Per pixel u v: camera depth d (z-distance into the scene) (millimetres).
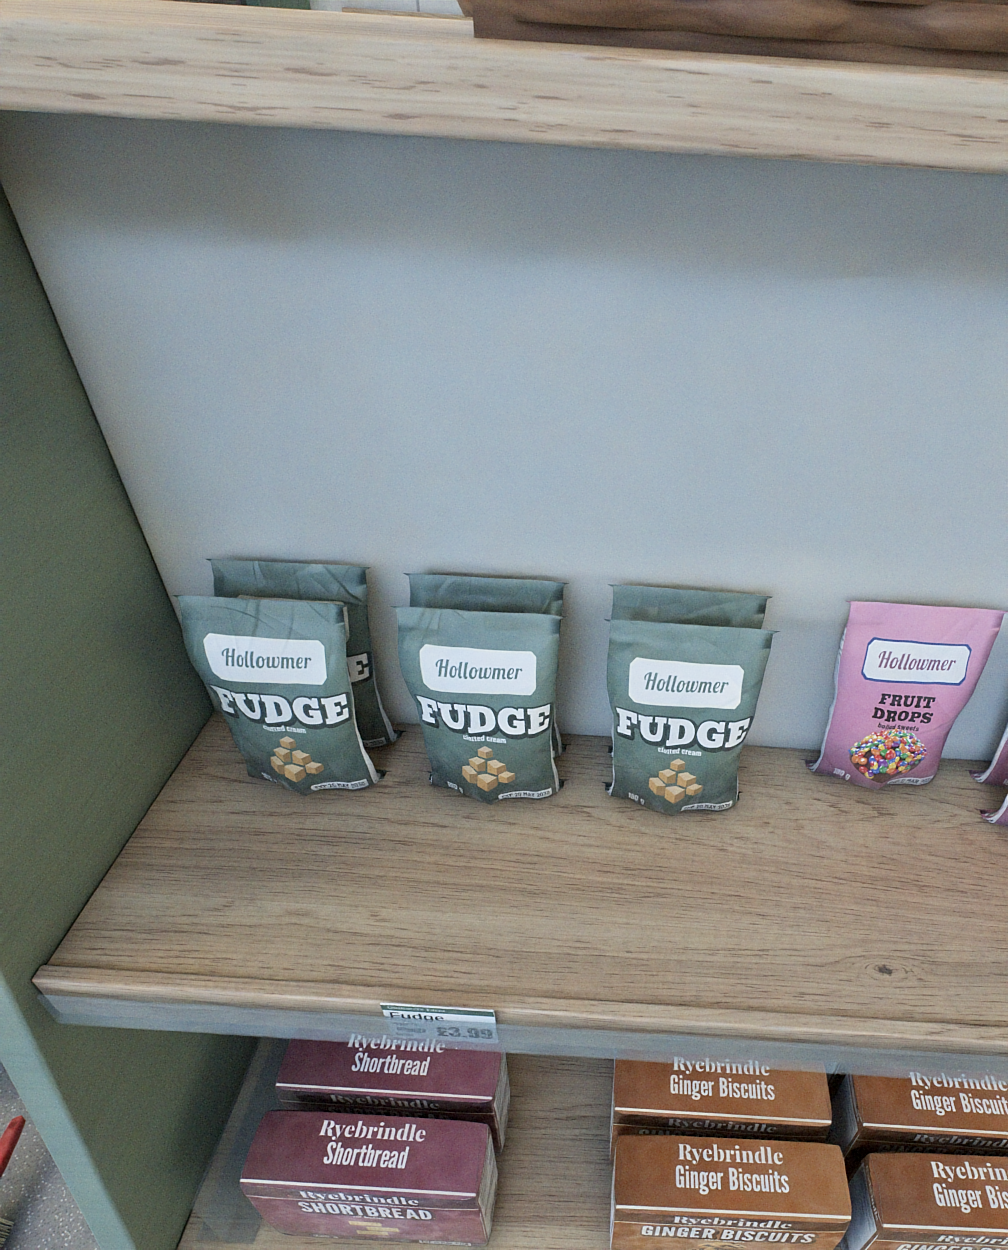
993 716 657
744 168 413
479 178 421
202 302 468
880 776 636
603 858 590
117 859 568
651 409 499
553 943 535
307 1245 692
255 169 422
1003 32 283
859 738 621
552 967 521
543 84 249
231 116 258
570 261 445
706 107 251
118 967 506
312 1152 632
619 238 437
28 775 482
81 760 528
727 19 281
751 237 434
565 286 454
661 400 495
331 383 497
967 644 574
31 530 472
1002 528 543
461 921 544
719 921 554
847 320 460
